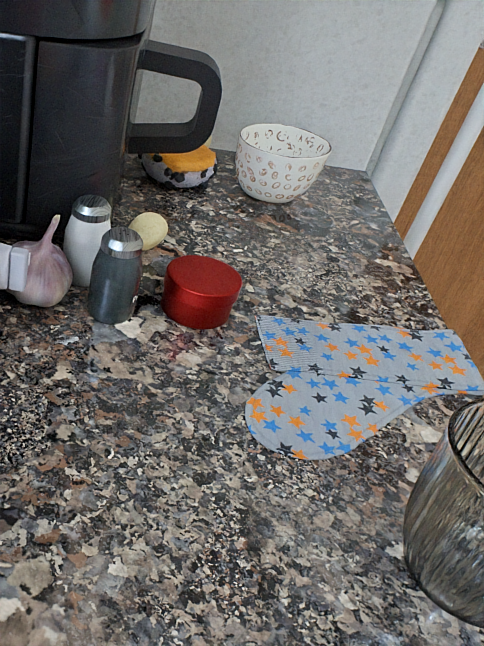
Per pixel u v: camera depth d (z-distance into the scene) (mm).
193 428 386
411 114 757
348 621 295
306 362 439
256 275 532
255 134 664
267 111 787
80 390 404
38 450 362
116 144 477
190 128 571
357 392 421
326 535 332
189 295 448
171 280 456
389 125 780
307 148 656
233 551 320
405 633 293
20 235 530
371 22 708
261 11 722
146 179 667
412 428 401
